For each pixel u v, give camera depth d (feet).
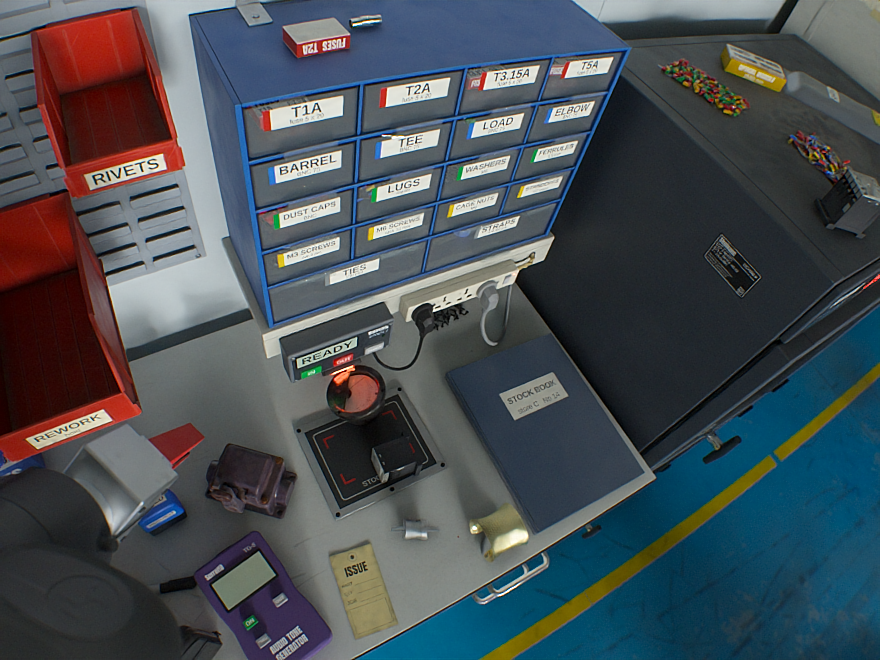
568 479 2.695
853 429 6.991
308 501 2.484
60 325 1.983
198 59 1.674
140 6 1.498
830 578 5.741
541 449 2.761
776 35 2.912
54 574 0.734
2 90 1.455
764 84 2.430
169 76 1.748
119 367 1.794
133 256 2.290
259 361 2.826
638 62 2.296
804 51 2.873
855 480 6.537
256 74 1.463
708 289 2.214
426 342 3.058
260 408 2.688
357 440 2.673
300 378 2.482
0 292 1.996
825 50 2.952
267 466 2.272
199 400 2.653
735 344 2.184
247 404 2.687
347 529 2.446
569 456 2.764
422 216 2.197
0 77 1.422
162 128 1.541
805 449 6.671
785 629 5.348
